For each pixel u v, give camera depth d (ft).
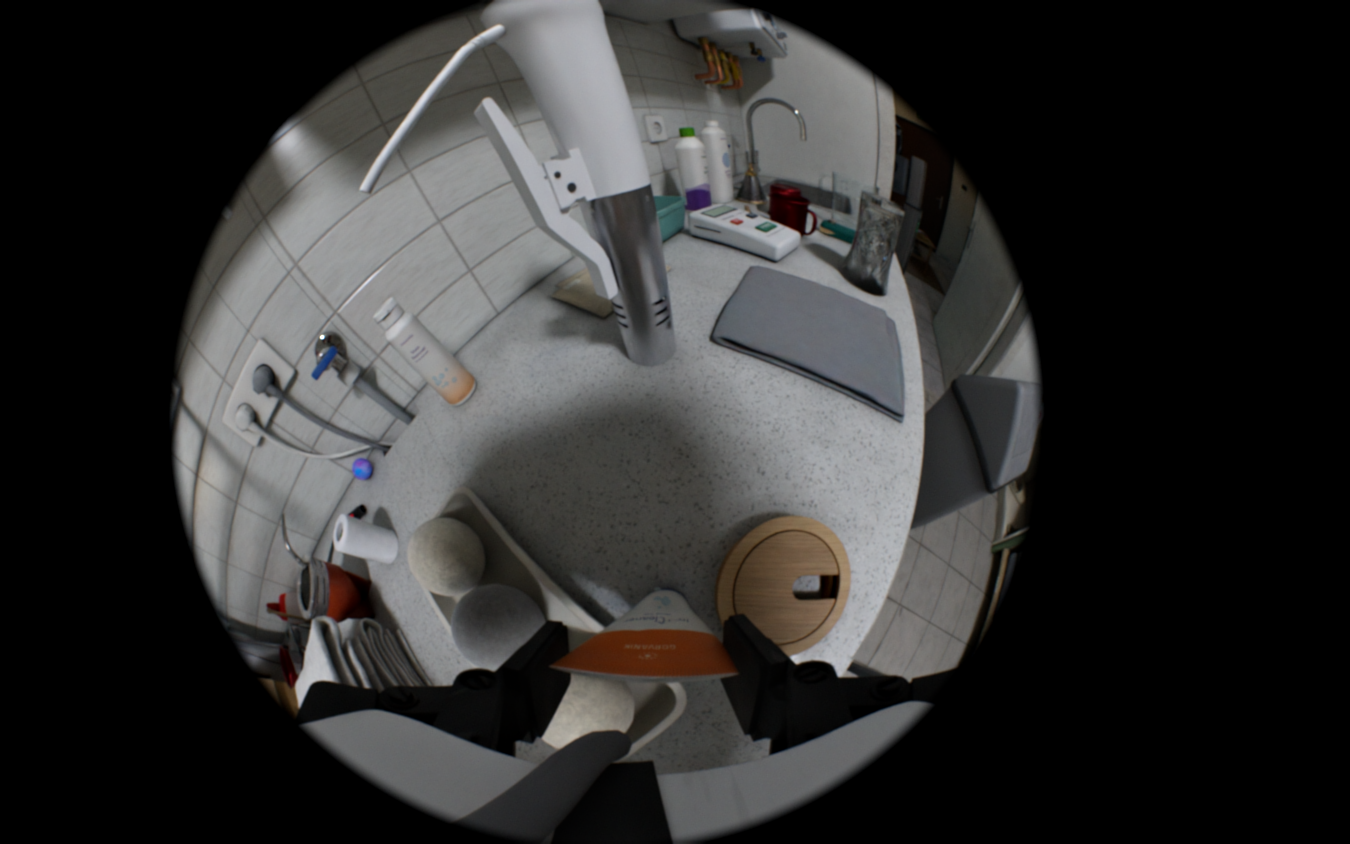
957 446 1.010
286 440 0.667
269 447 0.579
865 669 0.807
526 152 0.303
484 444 0.905
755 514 0.557
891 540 0.375
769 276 0.948
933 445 1.395
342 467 0.992
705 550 0.549
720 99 1.414
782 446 0.621
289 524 0.714
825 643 0.321
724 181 1.535
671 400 0.795
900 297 0.732
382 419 1.125
